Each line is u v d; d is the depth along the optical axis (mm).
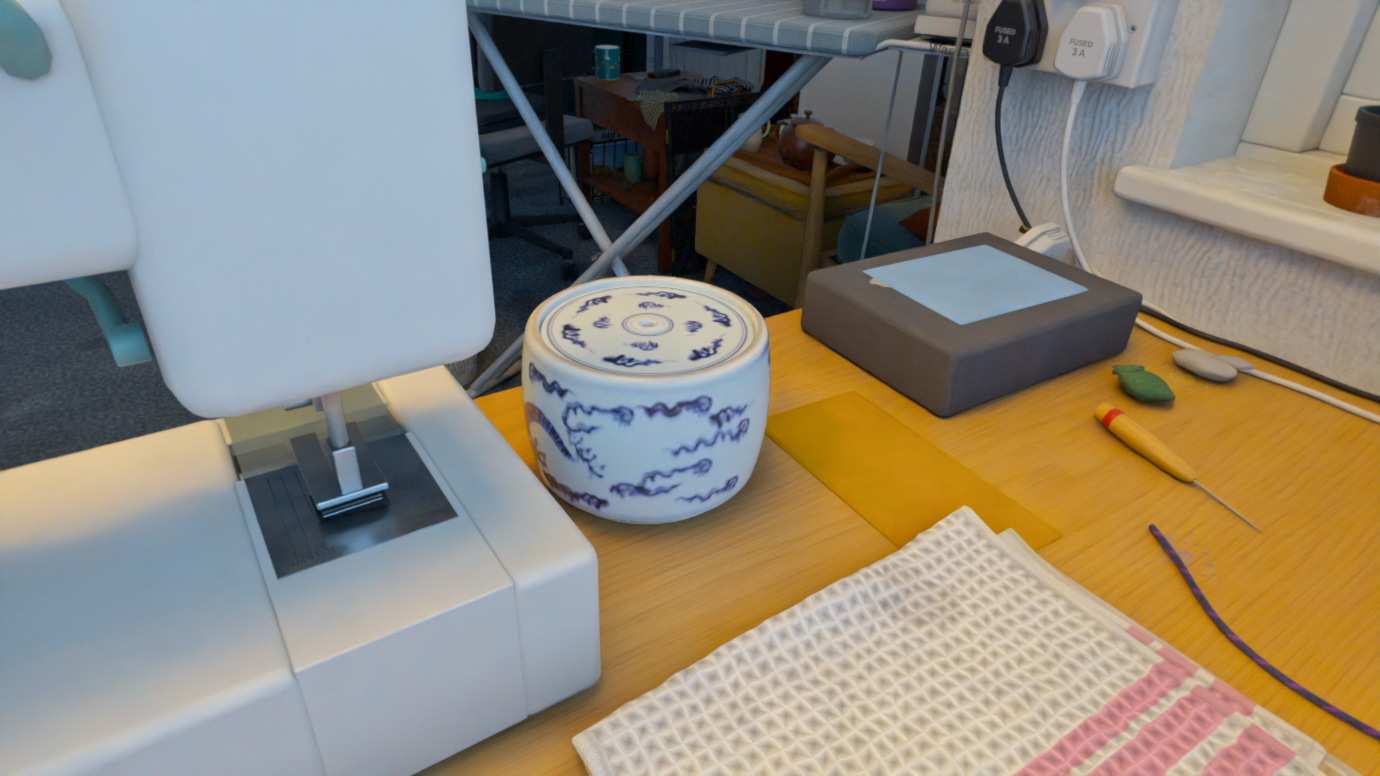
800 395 553
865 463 485
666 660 357
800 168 2133
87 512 309
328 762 274
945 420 532
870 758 308
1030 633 364
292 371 236
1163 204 656
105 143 191
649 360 401
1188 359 594
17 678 245
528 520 314
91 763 226
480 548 300
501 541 303
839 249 1904
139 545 295
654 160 2863
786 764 304
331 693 262
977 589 386
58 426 1774
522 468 343
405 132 224
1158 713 330
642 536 425
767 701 328
